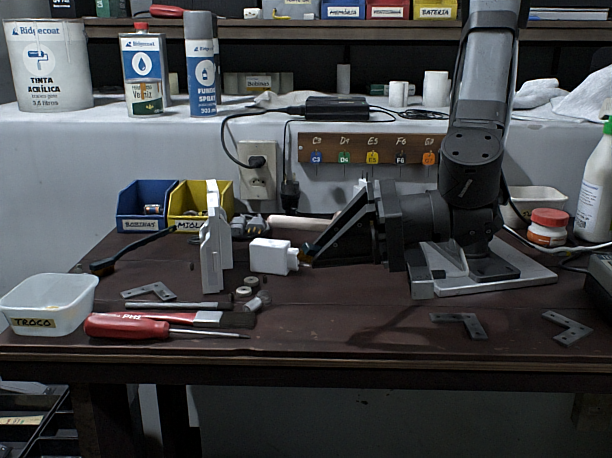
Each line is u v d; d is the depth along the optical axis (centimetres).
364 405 127.9
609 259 73.0
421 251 61.4
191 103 109.3
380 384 64.6
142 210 110.0
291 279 80.8
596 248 91.9
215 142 106.4
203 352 63.2
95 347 63.4
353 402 127.7
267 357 63.2
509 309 72.5
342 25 128.4
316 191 109.4
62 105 115.4
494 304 73.8
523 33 128.6
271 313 71.1
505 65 63.4
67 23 112.0
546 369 62.5
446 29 128.7
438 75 124.0
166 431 112.8
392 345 64.0
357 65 160.1
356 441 131.8
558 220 91.7
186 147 106.9
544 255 90.0
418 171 107.4
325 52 159.0
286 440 132.3
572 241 94.5
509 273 77.7
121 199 100.0
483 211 57.1
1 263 117.1
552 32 128.3
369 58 159.3
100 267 80.2
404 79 161.2
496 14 64.2
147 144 106.9
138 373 65.0
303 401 128.0
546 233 92.9
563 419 127.9
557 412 127.2
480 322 69.2
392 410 128.2
